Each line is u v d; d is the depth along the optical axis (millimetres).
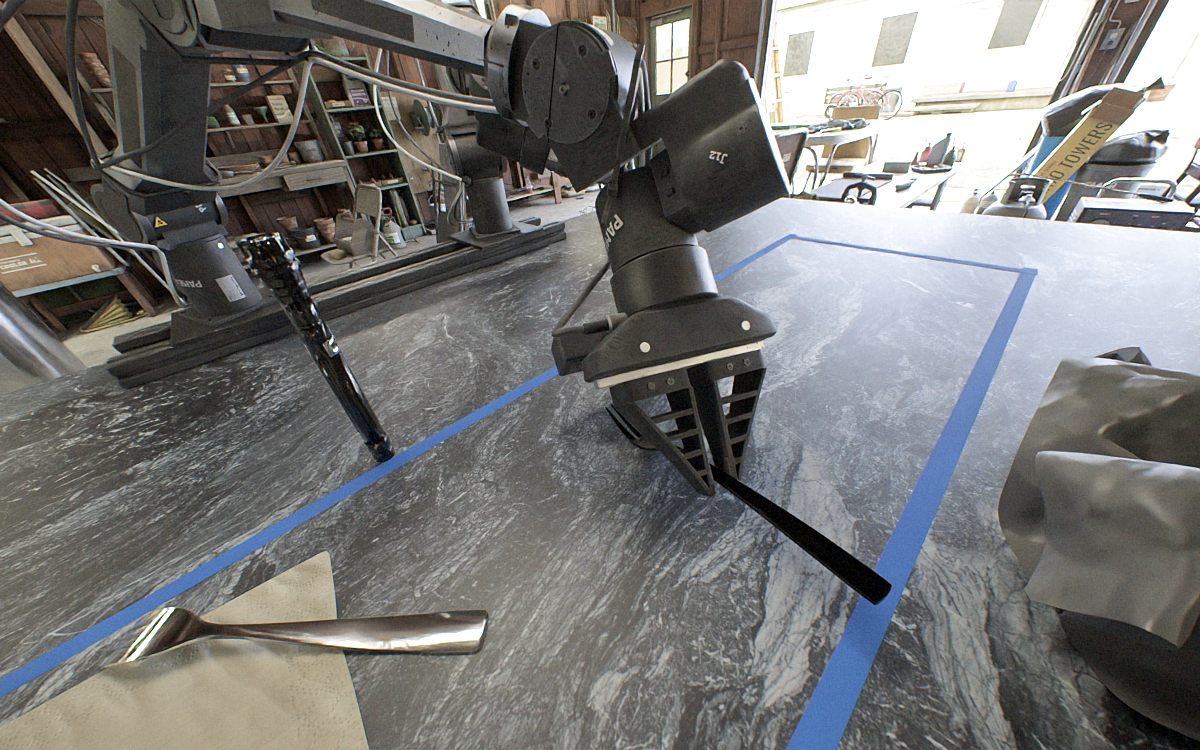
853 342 380
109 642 209
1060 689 161
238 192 3222
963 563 204
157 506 286
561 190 5669
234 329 470
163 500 290
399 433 329
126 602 227
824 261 552
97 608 226
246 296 488
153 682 191
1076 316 383
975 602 189
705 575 211
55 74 2795
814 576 205
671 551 223
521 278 603
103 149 2904
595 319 468
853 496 242
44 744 175
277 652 197
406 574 226
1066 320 379
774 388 334
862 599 194
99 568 247
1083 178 2718
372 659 192
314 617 210
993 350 350
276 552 246
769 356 373
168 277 436
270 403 383
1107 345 342
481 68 221
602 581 213
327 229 3733
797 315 433
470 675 183
